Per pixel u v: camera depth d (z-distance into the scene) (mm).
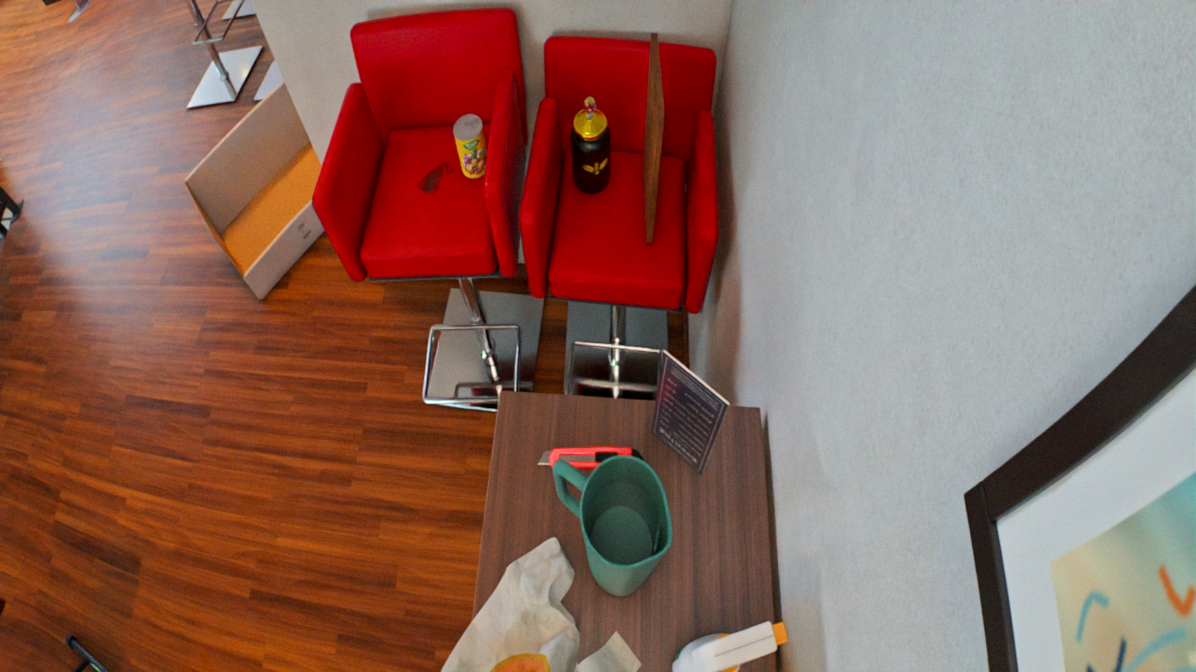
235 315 1994
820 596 588
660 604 729
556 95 1346
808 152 685
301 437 1785
